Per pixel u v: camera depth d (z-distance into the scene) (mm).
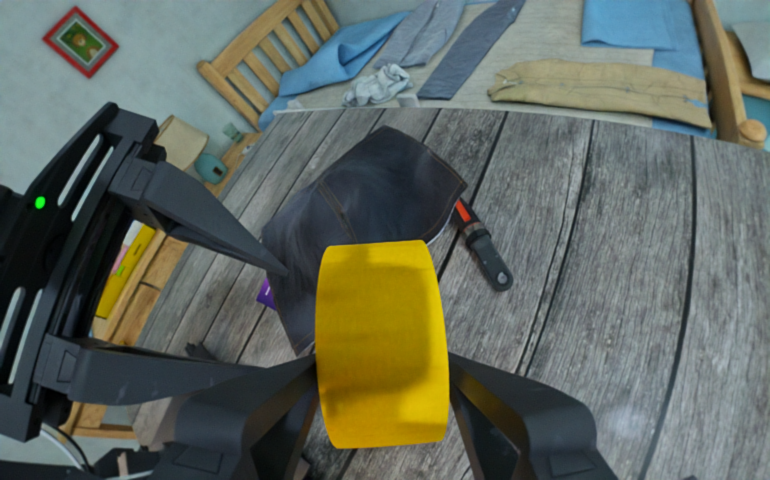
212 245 138
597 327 309
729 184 290
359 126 698
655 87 594
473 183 482
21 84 676
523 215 418
